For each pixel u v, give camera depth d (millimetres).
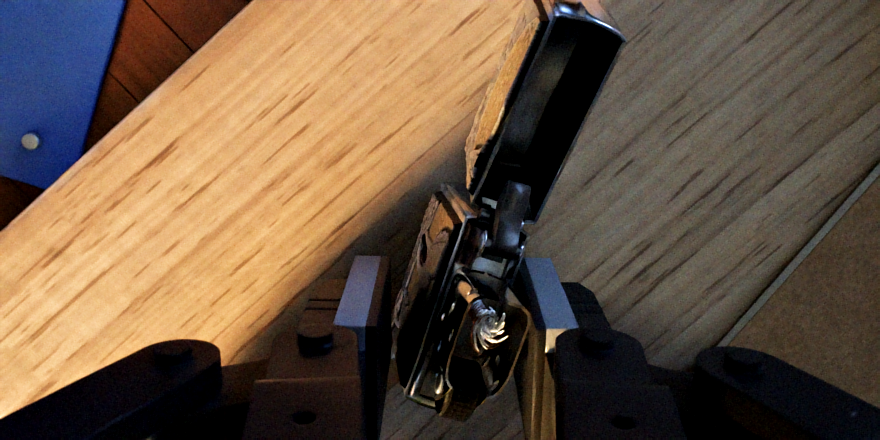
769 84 177
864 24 176
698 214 182
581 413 83
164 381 100
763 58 175
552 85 150
